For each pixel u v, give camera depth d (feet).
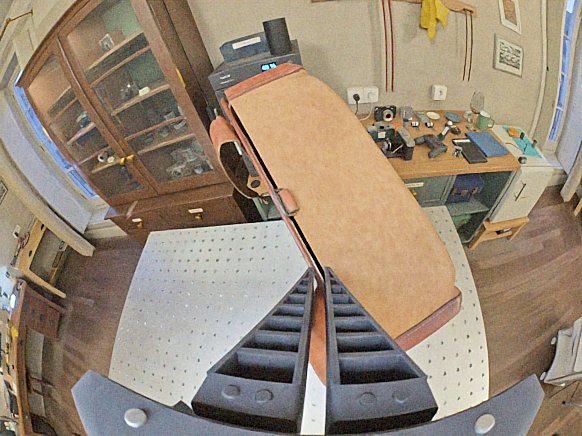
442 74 2.971
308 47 2.966
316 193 0.603
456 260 2.181
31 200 4.495
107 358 4.614
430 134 2.933
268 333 0.257
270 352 0.219
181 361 2.179
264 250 2.906
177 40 2.147
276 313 0.318
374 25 2.537
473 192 3.256
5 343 2.443
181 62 2.288
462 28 2.095
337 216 0.576
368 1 2.215
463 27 2.069
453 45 2.446
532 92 2.365
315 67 3.241
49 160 5.294
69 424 2.631
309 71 3.306
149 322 2.567
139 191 3.942
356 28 2.627
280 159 0.633
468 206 3.557
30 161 4.306
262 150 0.642
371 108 3.600
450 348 1.647
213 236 3.246
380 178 0.592
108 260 7.051
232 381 0.171
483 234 3.882
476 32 2.024
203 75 2.881
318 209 0.590
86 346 4.913
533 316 2.748
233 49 2.158
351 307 0.315
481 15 1.644
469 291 1.951
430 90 3.286
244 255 2.925
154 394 1.928
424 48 2.668
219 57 3.092
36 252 6.098
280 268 2.697
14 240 4.854
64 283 6.917
